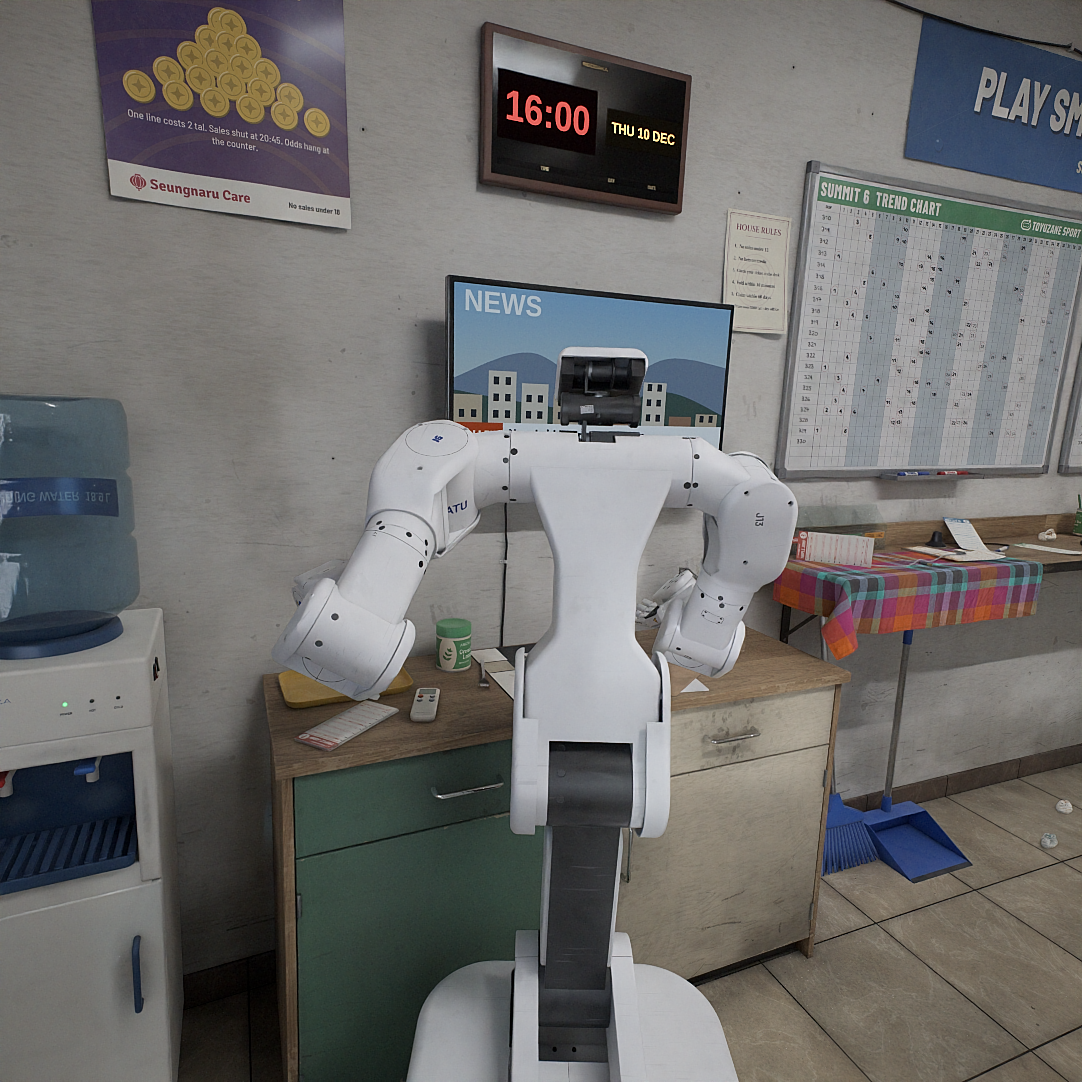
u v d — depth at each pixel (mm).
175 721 1528
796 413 2034
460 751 1331
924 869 2228
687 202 1786
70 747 1141
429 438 924
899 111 1996
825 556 1964
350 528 1599
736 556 987
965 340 2247
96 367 1353
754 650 1829
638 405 975
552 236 1662
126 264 1342
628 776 974
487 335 1507
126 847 1248
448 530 951
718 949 1711
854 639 1736
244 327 1439
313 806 1235
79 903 1191
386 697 1464
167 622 1484
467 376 1506
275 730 1308
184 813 1572
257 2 1347
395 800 1296
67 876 1165
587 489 954
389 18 1444
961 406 2297
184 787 1561
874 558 2047
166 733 1402
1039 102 2194
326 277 1482
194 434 1439
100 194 1309
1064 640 2790
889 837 2384
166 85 1316
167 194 1344
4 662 1127
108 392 1368
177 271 1376
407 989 1381
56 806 1263
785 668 1709
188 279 1386
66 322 1323
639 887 1575
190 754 1553
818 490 2145
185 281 1384
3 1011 1178
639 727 978
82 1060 1242
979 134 2125
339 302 1501
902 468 2245
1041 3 2124
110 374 1364
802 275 1946
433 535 868
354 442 1567
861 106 1942
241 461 1482
